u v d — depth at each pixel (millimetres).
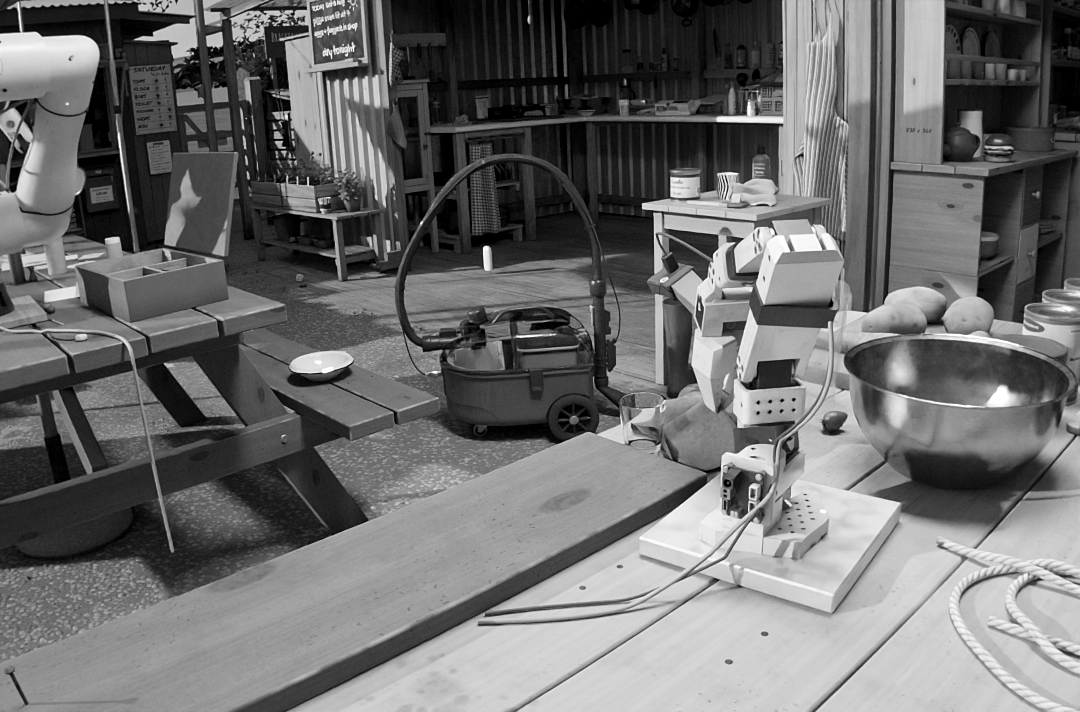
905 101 3017
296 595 621
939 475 744
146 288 1633
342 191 5416
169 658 546
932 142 2979
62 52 1473
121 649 555
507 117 6330
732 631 588
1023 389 825
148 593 2011
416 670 564
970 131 3218
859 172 3125
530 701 533
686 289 816
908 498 756
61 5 6293
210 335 1610
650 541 684
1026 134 3522
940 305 1183
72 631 1848
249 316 1653
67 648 554
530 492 773
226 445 1923
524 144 6315
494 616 623
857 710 497
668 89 6804
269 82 10960
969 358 871
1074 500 723
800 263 592
